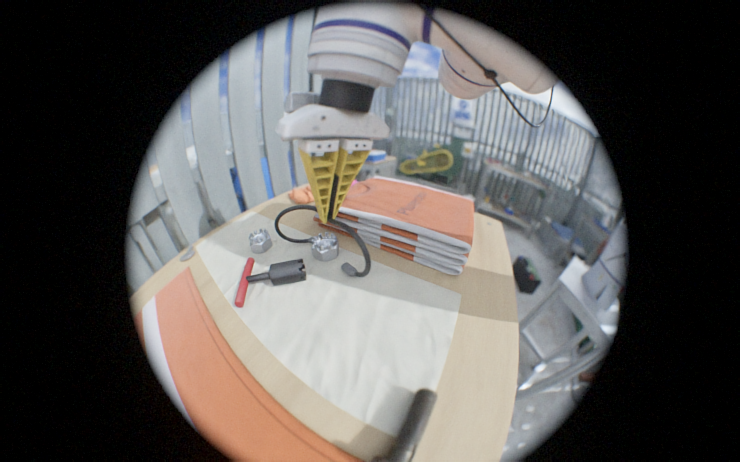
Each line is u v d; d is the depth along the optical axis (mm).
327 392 143
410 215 330
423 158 2060
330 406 132
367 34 64
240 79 241
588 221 945
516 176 1745
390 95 2354
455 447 93
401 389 150
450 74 145
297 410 122
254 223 405
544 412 447
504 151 2084
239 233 366
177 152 202
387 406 135
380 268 296
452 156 1922
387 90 2375
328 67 88
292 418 111
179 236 1163
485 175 1982
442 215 346
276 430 97
